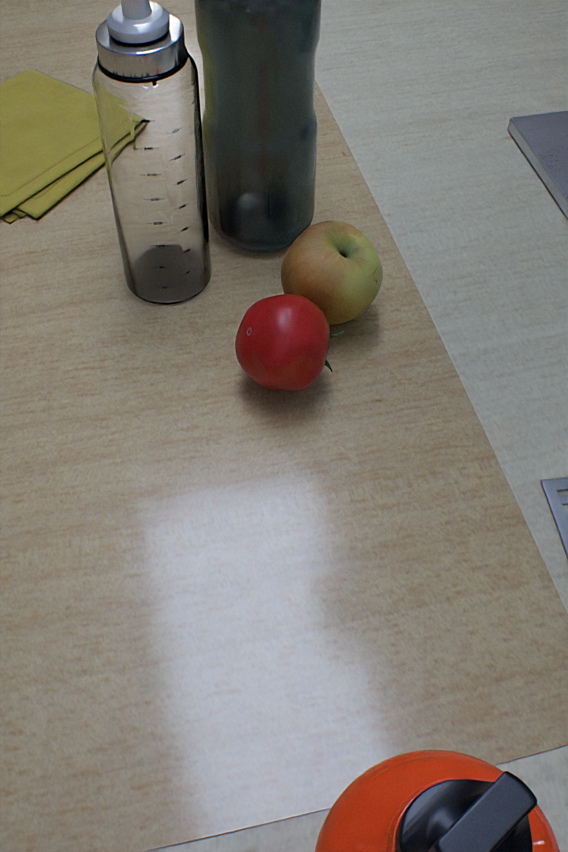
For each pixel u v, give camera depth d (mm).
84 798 448
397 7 910
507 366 618
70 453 577
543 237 696
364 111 797
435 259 682
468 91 817
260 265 677
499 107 801
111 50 498
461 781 230
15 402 602
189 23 891
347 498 554
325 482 561
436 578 521
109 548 535
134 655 495
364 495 555
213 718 473
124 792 450
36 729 470
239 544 536
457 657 492
